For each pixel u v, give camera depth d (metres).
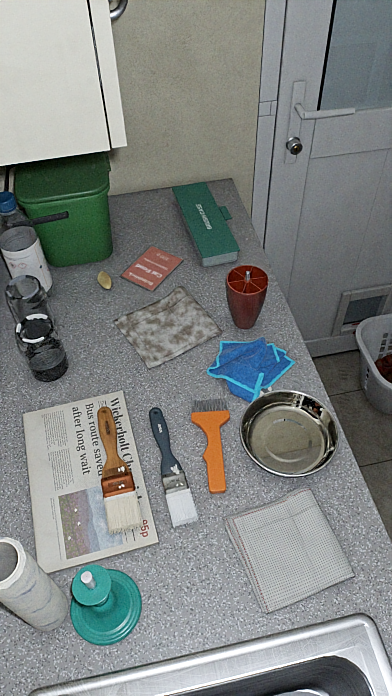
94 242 1.162
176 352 1.034
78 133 0.581
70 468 0.881
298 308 1.902
